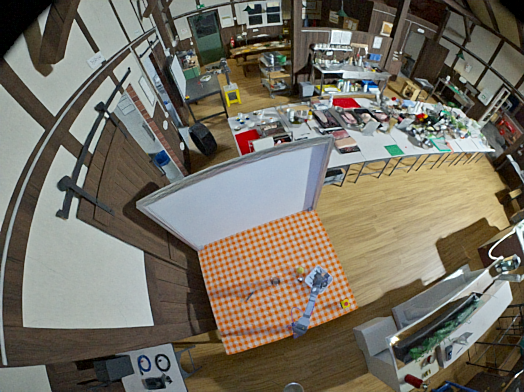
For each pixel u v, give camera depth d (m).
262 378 2.250
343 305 1.643
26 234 0.332
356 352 2.281
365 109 2.476
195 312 1.838
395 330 1.943
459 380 1.947
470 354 2.048
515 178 2.615
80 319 0.546
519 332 1.934
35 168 0.355
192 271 2.035
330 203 2.874
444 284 2.245
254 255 1.859
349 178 2.994
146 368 1.637
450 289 2.216
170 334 1.242
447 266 2.507
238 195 1.355
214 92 2.827
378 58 2.751
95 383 1.612
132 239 1.092
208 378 2.261
